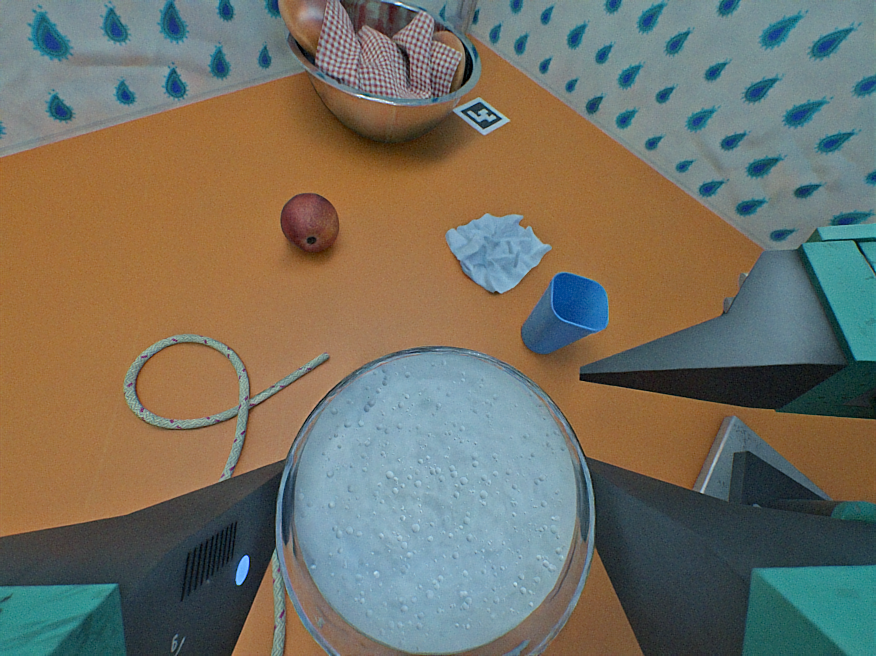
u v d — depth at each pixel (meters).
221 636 0.061
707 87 0.557
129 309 0.361
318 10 0.431
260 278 0.406
